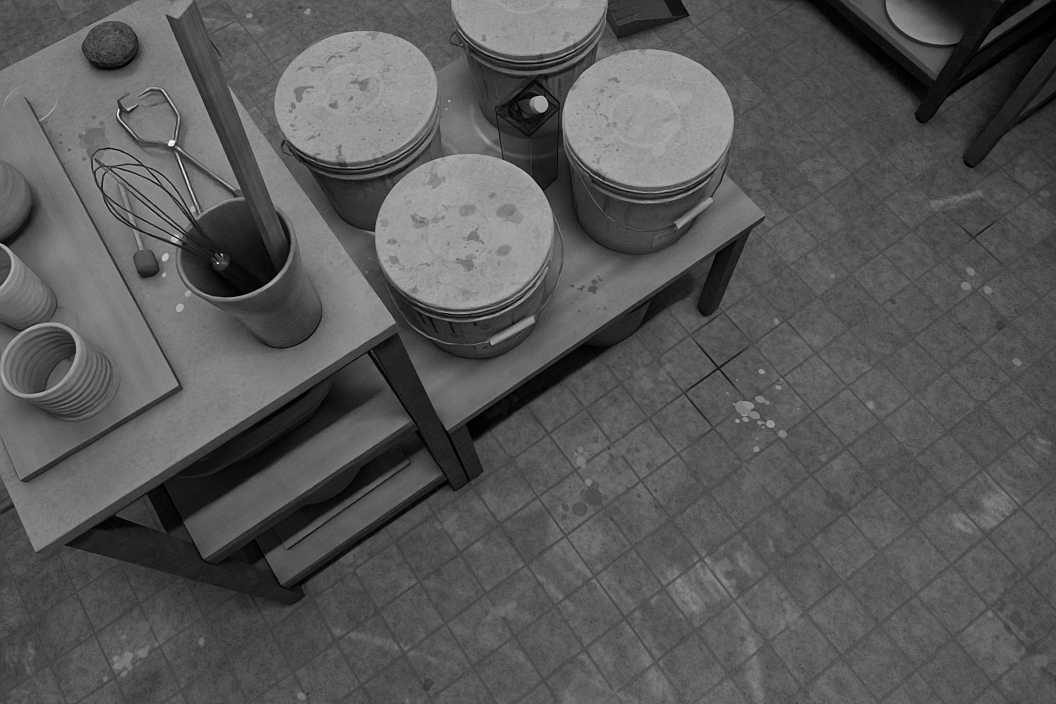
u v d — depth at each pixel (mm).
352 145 1259
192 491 1209
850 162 1992
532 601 1622
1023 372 1764
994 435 1713
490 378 1363
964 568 1611
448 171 1232
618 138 1243
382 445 1244
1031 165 1966
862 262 1884
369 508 1540
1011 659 1544
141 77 1082
